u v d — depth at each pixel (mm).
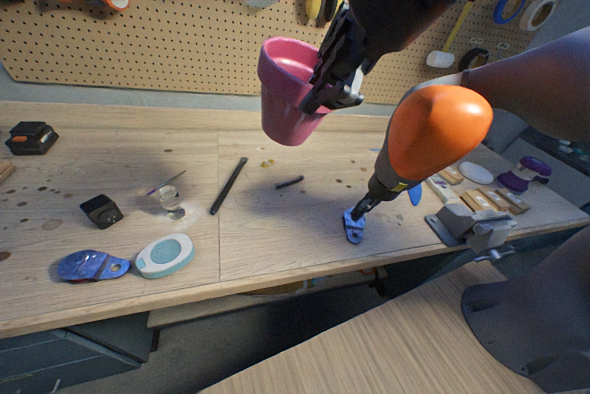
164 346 1105
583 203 1326
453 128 288
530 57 280
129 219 581
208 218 623
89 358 705
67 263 450
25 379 694
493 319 572
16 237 502
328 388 474
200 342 1140
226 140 919
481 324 592
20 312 406
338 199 767
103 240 529
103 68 722
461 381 522
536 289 509
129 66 735
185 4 662
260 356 1137
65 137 773
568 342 470
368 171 921
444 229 722
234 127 979
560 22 1044
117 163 722
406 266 1217
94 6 619
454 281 717
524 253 1972
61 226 538
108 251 512
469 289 682
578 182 1339
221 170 779
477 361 558
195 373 1051
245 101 939
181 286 483
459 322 622
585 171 1310
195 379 1036
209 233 589
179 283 486
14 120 758
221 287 495
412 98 331
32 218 540
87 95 784
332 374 492
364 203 501
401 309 623
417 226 733
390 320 596
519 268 1837
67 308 423
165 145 830
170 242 520
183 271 506
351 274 1332
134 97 825
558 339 478
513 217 851
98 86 773
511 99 313
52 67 689
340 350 528
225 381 456
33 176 631
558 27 1061
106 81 748
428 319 615
